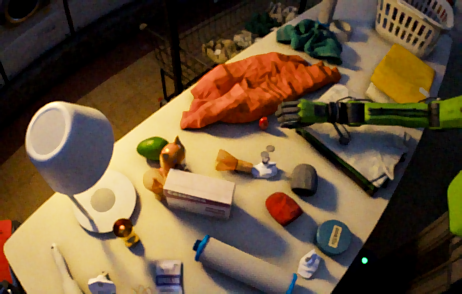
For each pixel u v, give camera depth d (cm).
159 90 224.3
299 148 96.9
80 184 57.0
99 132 58.2
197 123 97.0
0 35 158.2
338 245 76.6
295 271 75.6
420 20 111.9
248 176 90.4
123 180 85.2
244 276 68.8
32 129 52.7
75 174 54.8
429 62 131.5
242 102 96.7
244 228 81.6
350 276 132.9
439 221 80.2
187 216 82.5
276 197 81.5
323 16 133.2
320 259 77.6
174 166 79.0
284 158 94.5
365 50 129.2
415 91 99.1
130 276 72.2
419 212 179.8
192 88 103.5
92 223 77.5
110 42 245.9
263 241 79.8
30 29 182.7
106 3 229.0
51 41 207.5
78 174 55.2
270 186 89.0
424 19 106.2
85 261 72.9
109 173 86.1
